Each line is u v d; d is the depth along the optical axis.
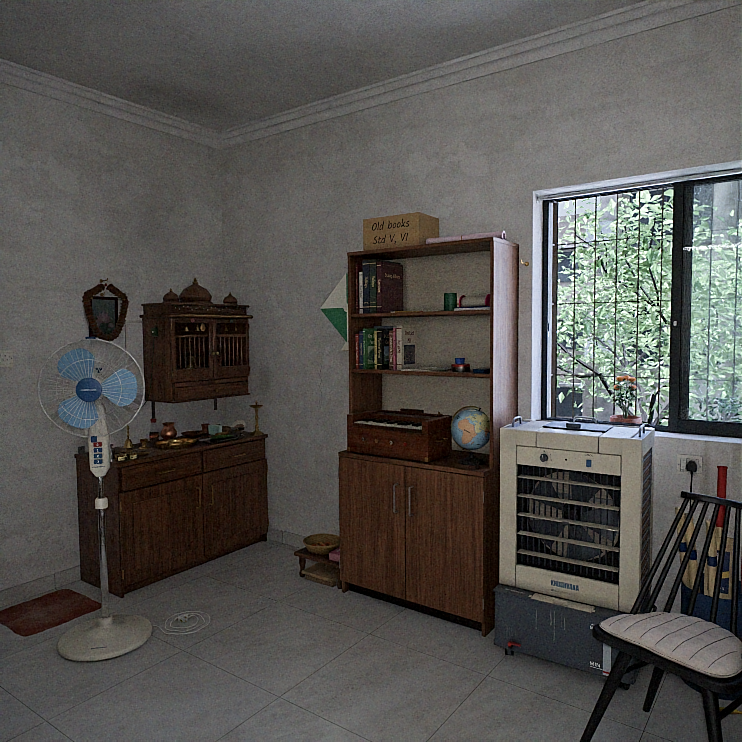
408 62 3.081
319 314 3.773
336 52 2.964
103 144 3.529
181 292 3.889
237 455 3.794
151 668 2.553
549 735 2.109
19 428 3.196
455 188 3.174
